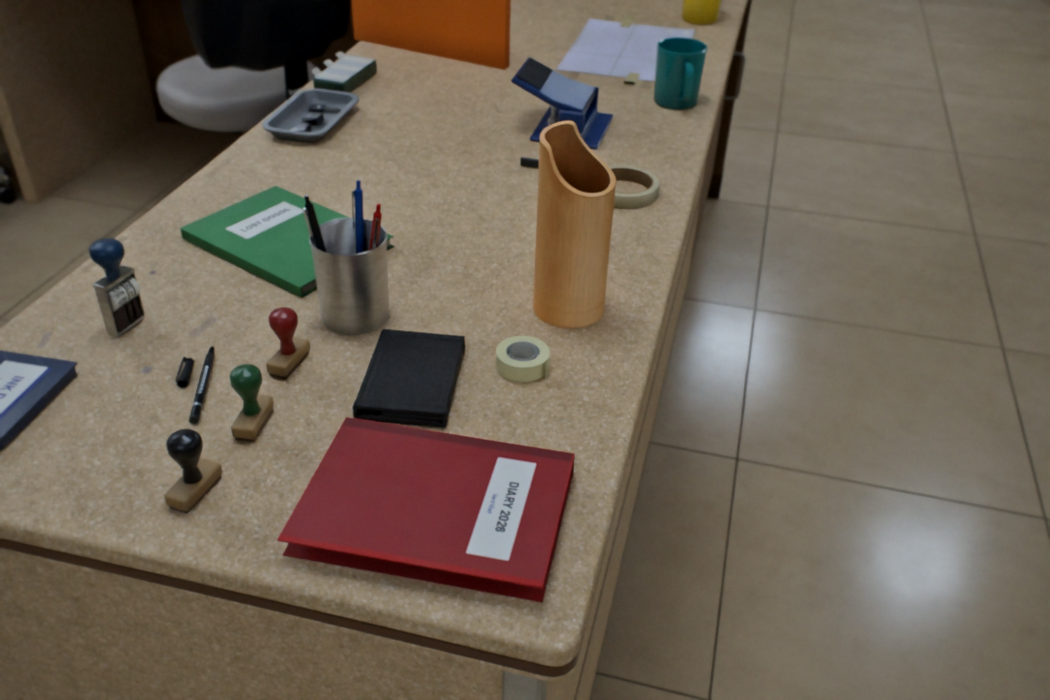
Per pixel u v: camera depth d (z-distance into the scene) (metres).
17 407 0.890
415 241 1.186
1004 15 4.616
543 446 0.887
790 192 3.063
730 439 2.089
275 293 1.083
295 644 0.823
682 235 1.220
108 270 0.970
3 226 2.744
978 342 2.414
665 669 1.612
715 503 1.930
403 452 0.841
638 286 1.116
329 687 0.847
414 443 0.850
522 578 0.731
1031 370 2.325
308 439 0.886
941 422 2.157
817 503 1.938
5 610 0.911
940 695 1.591
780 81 3.857
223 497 0.823
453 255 1.162
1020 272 2.695
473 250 1.173
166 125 3.342
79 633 0.902
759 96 3.722
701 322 2.453
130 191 2.940
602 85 1.630
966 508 1.941
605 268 1.023
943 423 2.154
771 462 2.033
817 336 2.416
